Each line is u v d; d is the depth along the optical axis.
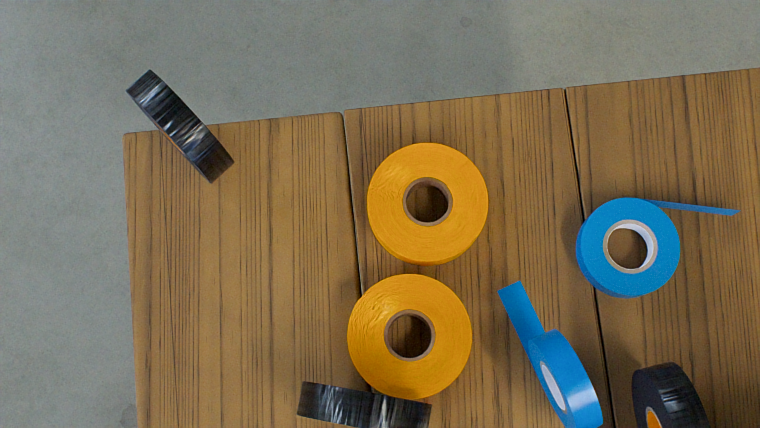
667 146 0.621
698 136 0.622
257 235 0.610
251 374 0.593
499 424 0.587
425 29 1.691
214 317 0.600
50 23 1.696
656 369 0.544
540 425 0.587
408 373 0.574
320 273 0.605
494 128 0.624
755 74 0.630
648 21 1.693
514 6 1.699
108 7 1.701
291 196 0.615
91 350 1.584
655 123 0.624
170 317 0.600
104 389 1.571
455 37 1.688
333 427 0.587
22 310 1.597
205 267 0.606
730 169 0.618
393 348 0.596
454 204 0.594
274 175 0.618
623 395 0.590
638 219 0.596
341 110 1.663
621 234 0.610
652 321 0.599
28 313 1.596
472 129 0.623
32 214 1.629
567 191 0.615
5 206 1.632
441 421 0.587
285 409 0.589
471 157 0.620
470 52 1.683
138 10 1.700
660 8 1.698
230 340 0.597
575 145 0.621
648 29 1.690
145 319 0.600
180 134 0.549
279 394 0.591
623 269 0.590
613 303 0.601
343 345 0.597
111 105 1.666
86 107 1.665
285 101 1.666
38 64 1.681
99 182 1.639
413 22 1.694
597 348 0.596
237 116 1.661
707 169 0.618
